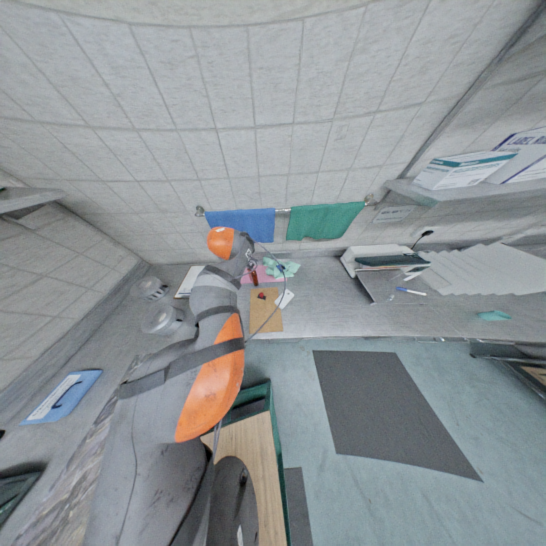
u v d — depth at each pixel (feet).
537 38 1.226
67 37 1.196
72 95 1.387
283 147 1.648
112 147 1.645
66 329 2.201
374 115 1.498
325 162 1.793
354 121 1.514
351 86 1.341
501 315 2.233
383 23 1.159
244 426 1.736
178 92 1.330
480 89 1.472
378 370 3.979
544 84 1.521
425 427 3.359
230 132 1.530
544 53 1.391
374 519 2.763
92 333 2.410
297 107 1.409
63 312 2.175
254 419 1.766
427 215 2.594
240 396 3.398
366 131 1.585
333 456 3.105
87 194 2.078
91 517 0.589
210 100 1.361
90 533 0.574
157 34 1.149
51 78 1.334
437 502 2.883
